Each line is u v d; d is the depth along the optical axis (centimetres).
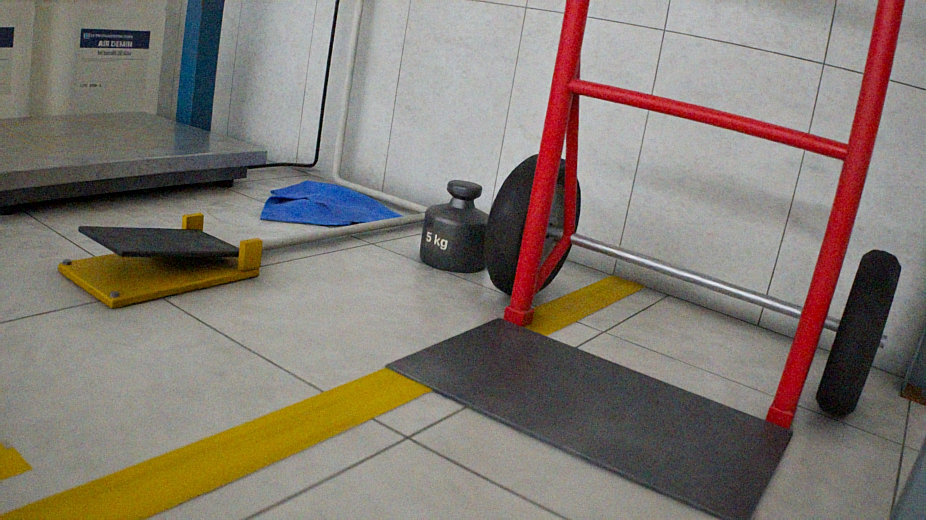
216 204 123.9
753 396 83.3
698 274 89.6
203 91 153.9
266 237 111.0
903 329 95.5
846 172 67.9
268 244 103.0
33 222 99.8
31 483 47.3
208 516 48.8
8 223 97.6
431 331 87.3
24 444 51.4
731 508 59.1
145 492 49.5
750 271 107.8
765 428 74.5
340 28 146.0
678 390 80.8
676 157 111.7
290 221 120.3
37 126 128.0
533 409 71.6
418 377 74.3
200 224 99.9
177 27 177.5
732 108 105.3
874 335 70.6
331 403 67.0
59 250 91.2
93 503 46.9
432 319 90.9
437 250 109.1
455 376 75.8
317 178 154.7
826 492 64.1
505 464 62.3
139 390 62.8
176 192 127.4
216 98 172.0
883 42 63.4
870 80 64.9
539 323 94.9
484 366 79.2
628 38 112.7
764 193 104.7
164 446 55.6
